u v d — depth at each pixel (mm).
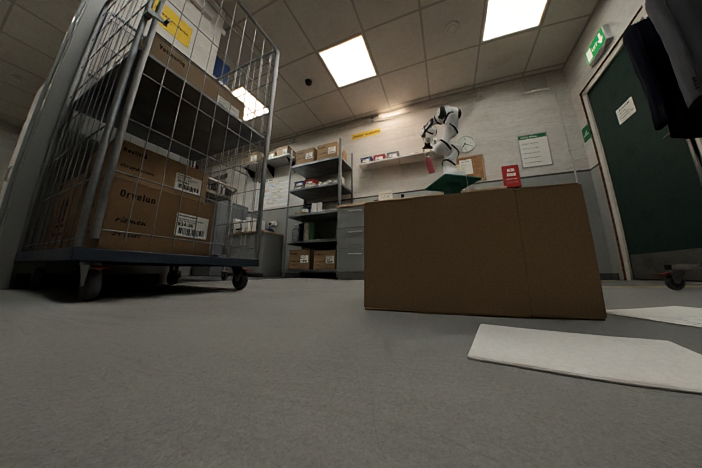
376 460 116
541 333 337
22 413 134
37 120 973
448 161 1854
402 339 334
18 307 491
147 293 897
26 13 1844
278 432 137
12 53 2218
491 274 503
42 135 983
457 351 281
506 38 2260
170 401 165
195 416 149
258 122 3699
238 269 1172
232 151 4610
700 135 900
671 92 937
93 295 632
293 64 2627
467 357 260
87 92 960
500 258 503
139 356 249
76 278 1075
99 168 649
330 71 2731
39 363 211
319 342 319
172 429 135
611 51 1820
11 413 132
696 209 1299
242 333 358
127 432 129
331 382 203
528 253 485
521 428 137
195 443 124
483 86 2909
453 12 2039
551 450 117
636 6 1475
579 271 447
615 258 2030
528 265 481
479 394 180
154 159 1116
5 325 335
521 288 478
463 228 542
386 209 619
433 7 2003
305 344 309
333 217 3242
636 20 1520
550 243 474
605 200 2112
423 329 391
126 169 1006
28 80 2610
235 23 2141
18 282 895
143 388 181
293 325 417
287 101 3232
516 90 2750
